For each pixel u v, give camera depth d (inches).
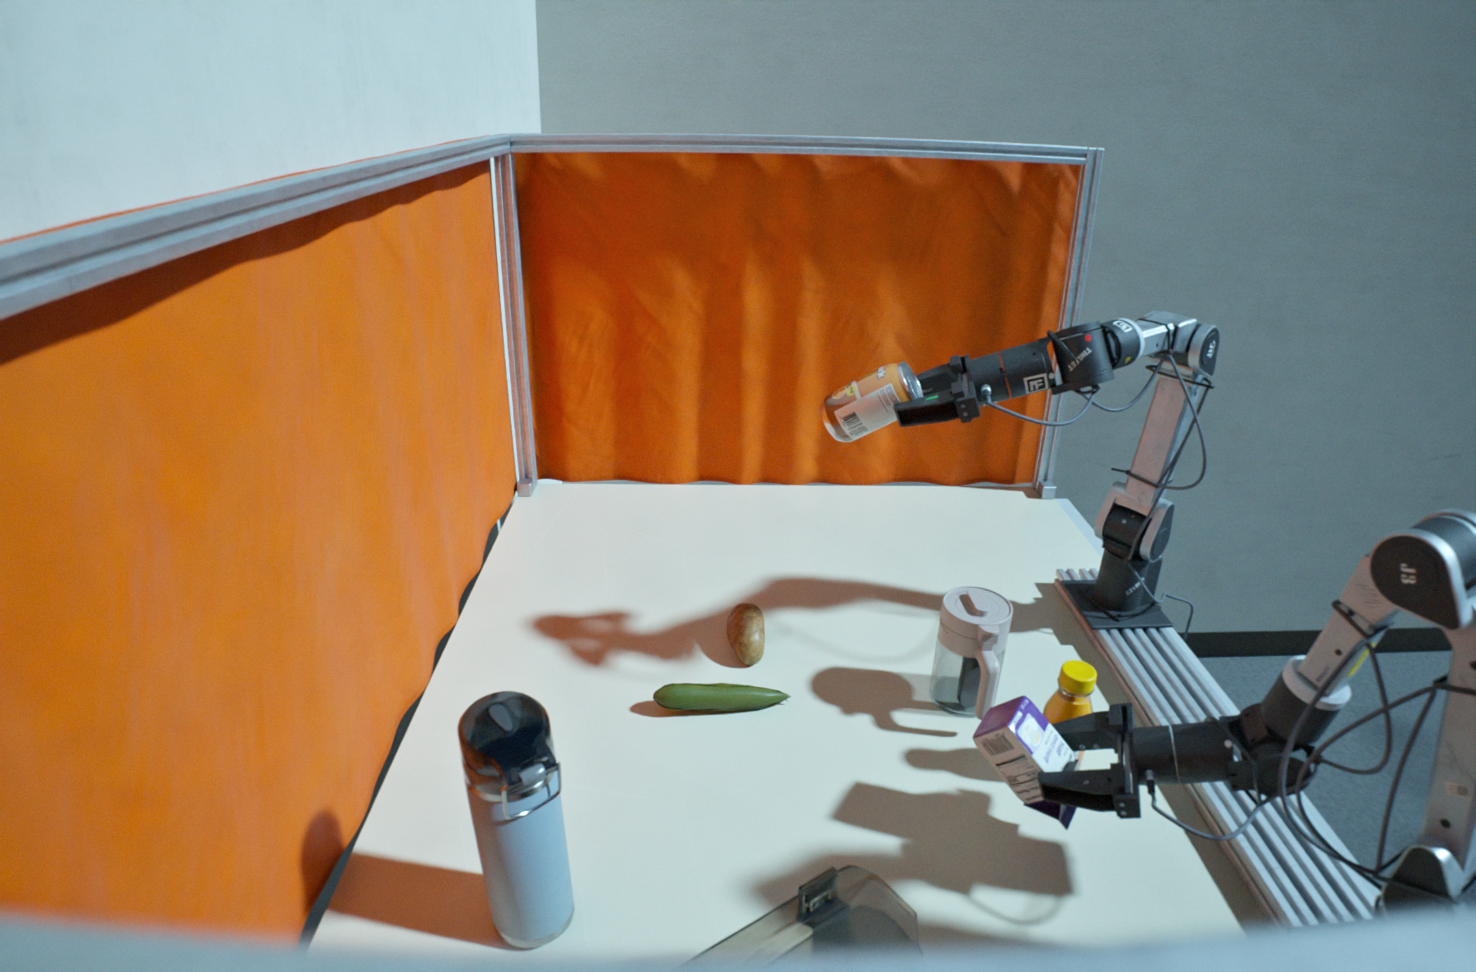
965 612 40.59
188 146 27.29
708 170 57.79
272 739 28.29
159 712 21.83
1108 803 30.49
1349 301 85.49
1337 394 89.73
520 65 71.39
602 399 64.40
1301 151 79.51
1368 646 24.59
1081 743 33.80
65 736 18.57
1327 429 91.43
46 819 17.57
